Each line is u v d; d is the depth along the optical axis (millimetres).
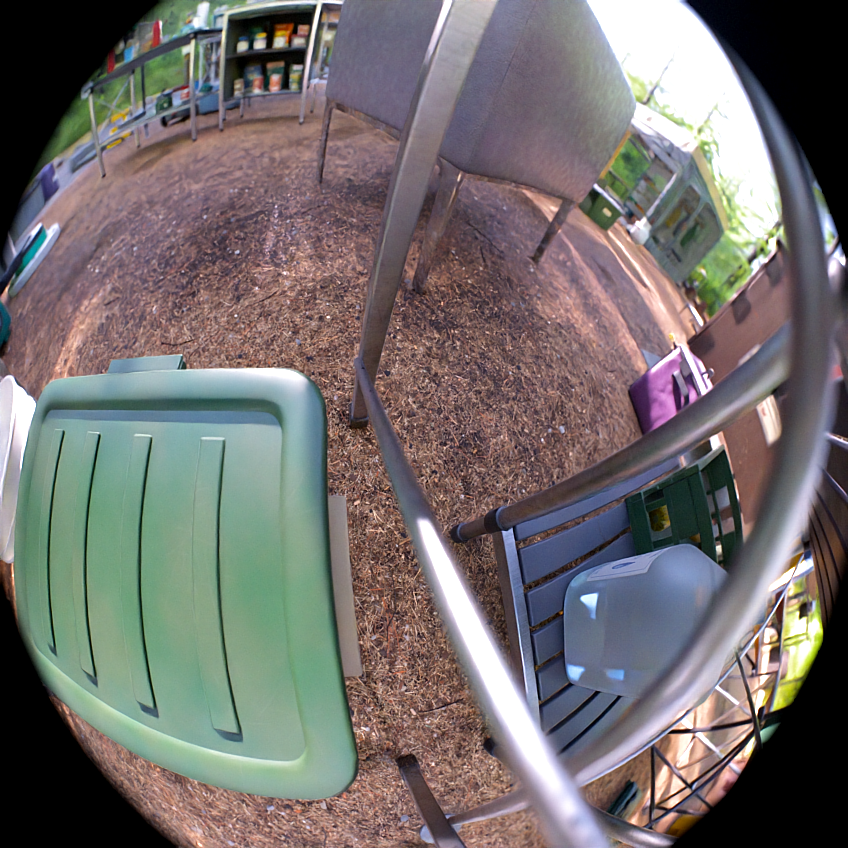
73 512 87
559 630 266
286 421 198
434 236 512
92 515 100
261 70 794
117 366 157
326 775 93
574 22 126
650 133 3023
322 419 209
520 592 280
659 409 680
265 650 131
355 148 1014
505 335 682
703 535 230
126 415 146
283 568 158
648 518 341
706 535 225
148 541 123
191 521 146
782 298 297
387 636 337
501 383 605
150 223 477
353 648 185
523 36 160
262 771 78
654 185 4083
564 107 301
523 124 317
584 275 1130
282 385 206
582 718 213
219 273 491
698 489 251
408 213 175
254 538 161
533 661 246
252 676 118
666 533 386
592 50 177
